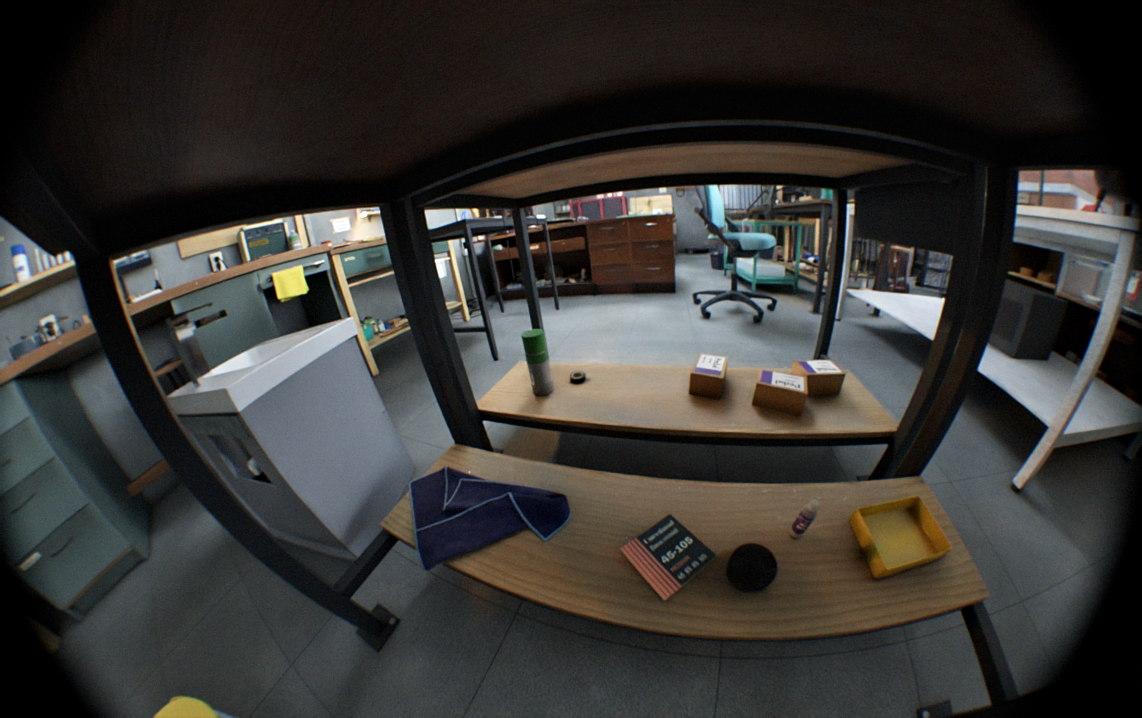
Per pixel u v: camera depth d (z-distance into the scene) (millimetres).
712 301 1771
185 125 63
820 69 133
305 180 271
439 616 413
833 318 761
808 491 379
